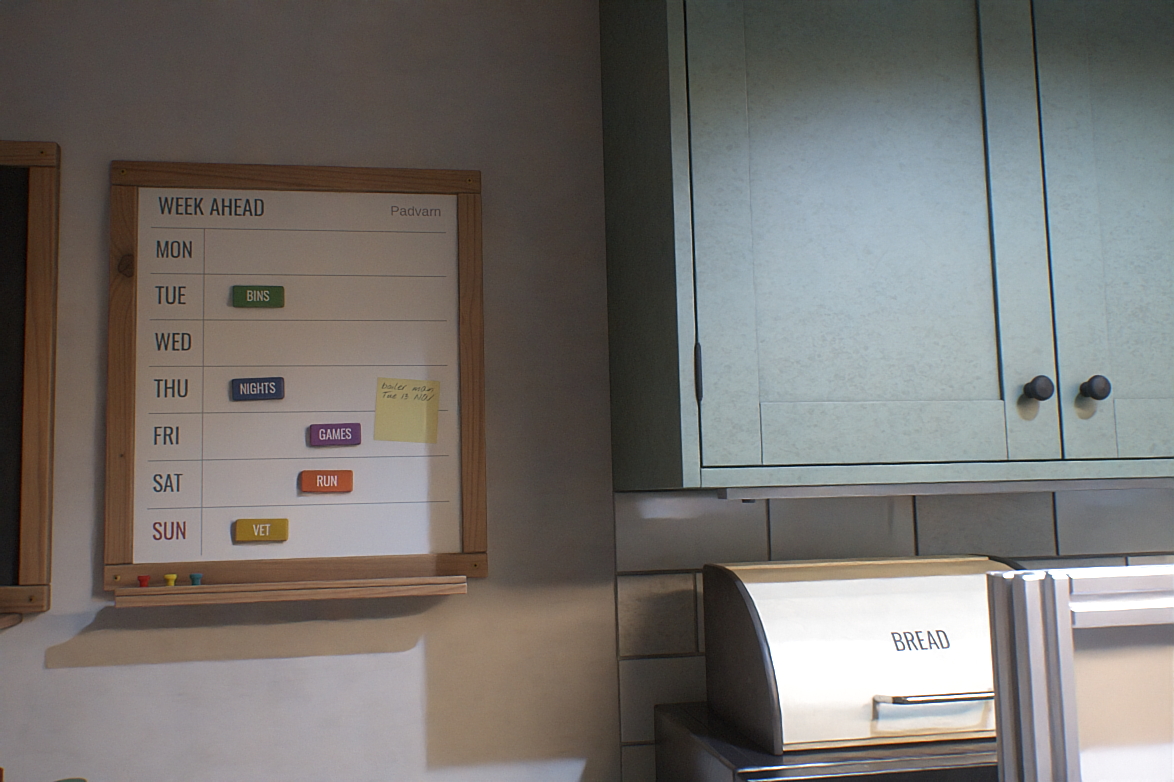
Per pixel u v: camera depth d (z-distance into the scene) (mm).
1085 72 1074
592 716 1246
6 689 1144
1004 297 1034
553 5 1325
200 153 1235
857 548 1312
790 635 1004
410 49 1289
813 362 1001
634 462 1155
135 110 1228
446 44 1297
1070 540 1361
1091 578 583
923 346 1021
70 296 1195
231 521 1192
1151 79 1093
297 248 1234
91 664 1161
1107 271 1062
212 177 1217
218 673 1182
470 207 1264
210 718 1176
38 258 1176
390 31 1287
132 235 1196
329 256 1240
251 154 1245
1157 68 1096
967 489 1062
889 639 1014
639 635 1256
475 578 1239
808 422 988
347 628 1210
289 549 1200
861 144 1031
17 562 1151
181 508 1185
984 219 1045
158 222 1211
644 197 1099
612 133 1257
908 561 1160
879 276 1021
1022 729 576
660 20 1027
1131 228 1072
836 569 1116
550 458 1268
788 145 1018
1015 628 582
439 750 1213
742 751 973
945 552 1331
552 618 1249
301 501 1207
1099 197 1069
